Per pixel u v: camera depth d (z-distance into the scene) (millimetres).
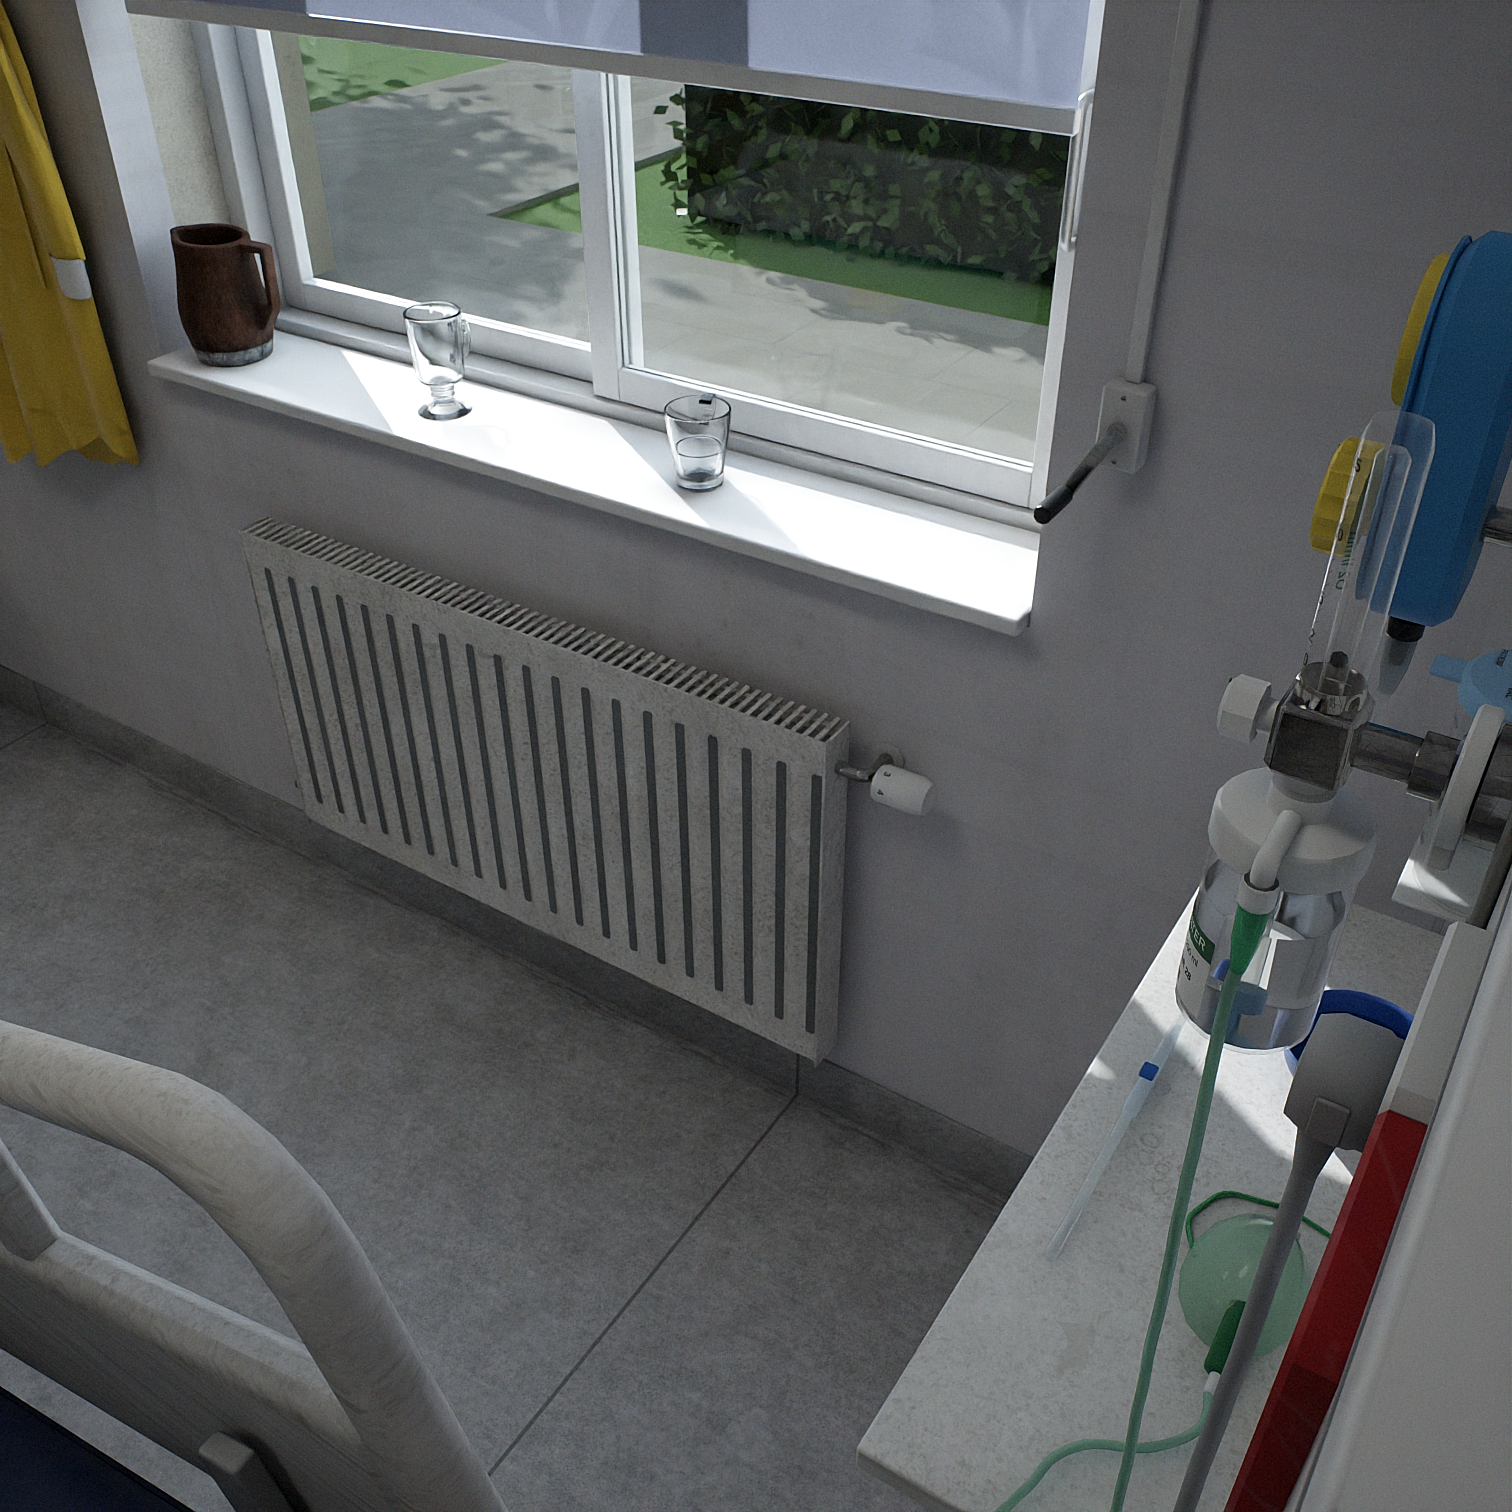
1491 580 1240
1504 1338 264
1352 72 1104
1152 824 1570
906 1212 2003
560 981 2370
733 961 1974
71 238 2019
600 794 1955
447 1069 2217
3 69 1873
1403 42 1076
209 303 2027
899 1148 2093
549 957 2364
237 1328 716
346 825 2369
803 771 1715
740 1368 1814
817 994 1909
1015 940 1771
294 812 2591
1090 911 1681
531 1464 1713
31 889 2557
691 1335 1851
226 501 2230
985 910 1774
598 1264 1937
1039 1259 1020
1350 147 1132
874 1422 924
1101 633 1484
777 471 1793
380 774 2229
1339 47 1101
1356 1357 278
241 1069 2217
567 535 1848
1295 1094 416
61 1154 2084
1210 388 1292
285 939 2452
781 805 1774
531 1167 2067
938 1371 951
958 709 1638
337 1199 2022
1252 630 1389
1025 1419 924
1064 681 1539
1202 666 1438
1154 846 1583
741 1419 1759
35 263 2091
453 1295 1899
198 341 2065
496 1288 1907
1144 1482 890
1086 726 1553
